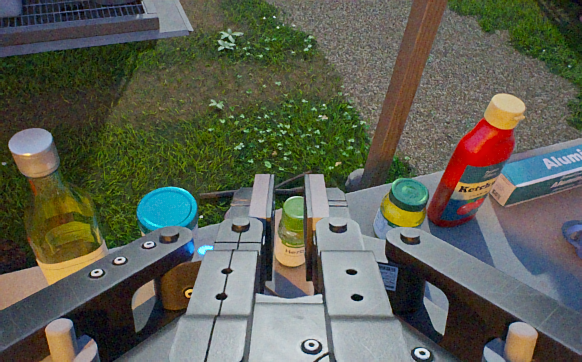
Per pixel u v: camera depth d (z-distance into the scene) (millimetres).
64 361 96
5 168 1851
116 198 1808
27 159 367
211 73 2400
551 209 744
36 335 94
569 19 3112
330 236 127
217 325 84
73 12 2642
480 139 592
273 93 2328
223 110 2210
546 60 2714
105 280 109
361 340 80
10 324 96
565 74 2622
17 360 92
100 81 2286
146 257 118
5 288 583
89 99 2189
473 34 2878
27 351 93
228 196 1854
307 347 90
